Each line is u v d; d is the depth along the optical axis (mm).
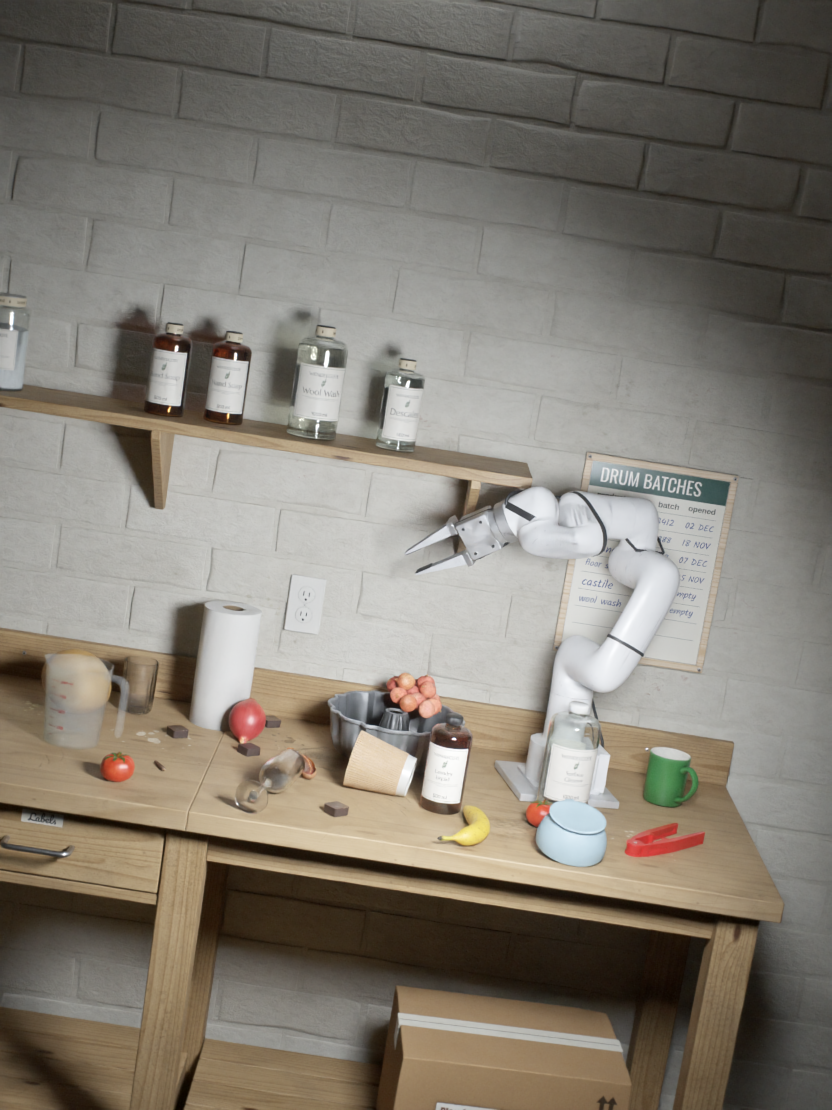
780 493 3448
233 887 3622
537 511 3141
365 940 3637
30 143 3359
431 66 3317
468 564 3237
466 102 3327
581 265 3376
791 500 3450
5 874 2984
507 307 3394
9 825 2965
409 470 3231
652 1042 3565
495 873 2917
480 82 3320
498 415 3432
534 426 3438
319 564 3496
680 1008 3645
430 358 3414
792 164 3338
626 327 3395
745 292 3379
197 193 3368
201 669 3371
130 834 2963
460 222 3371
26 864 2976
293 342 3415
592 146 3336
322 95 3331
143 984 3661
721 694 3526
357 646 3522
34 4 3312
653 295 3383
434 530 3479
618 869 2954
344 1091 3496
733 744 3519
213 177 3362
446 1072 3123
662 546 3275
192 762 3162
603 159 3340
